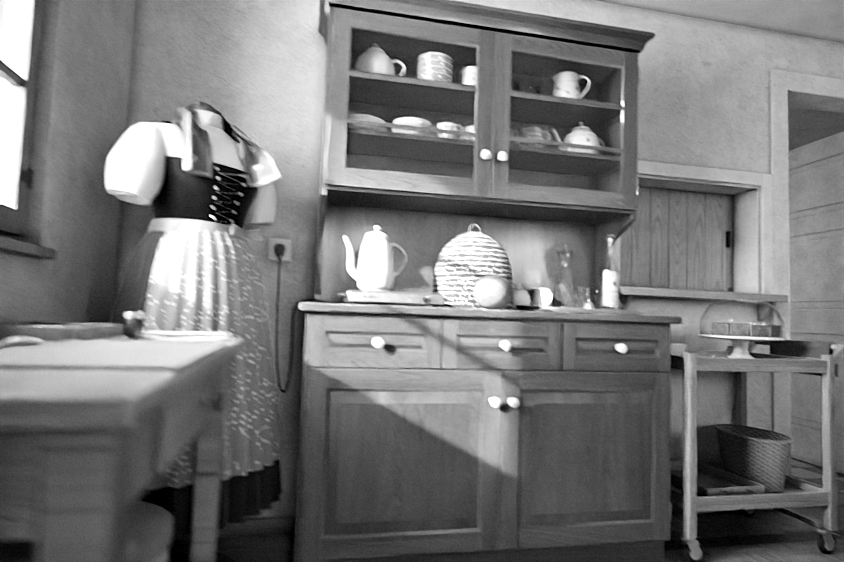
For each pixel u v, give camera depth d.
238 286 1.620
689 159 2.514
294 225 2.115
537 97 2.024
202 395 0.905
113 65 1.827
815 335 3.341
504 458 1.748
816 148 3.386
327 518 1.626
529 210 2.110
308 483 1.614
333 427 1.644
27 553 0.916
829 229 3.270
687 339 2.457
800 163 3.501
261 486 1.627
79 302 1.646
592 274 2.343
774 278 2.562
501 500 1.738
